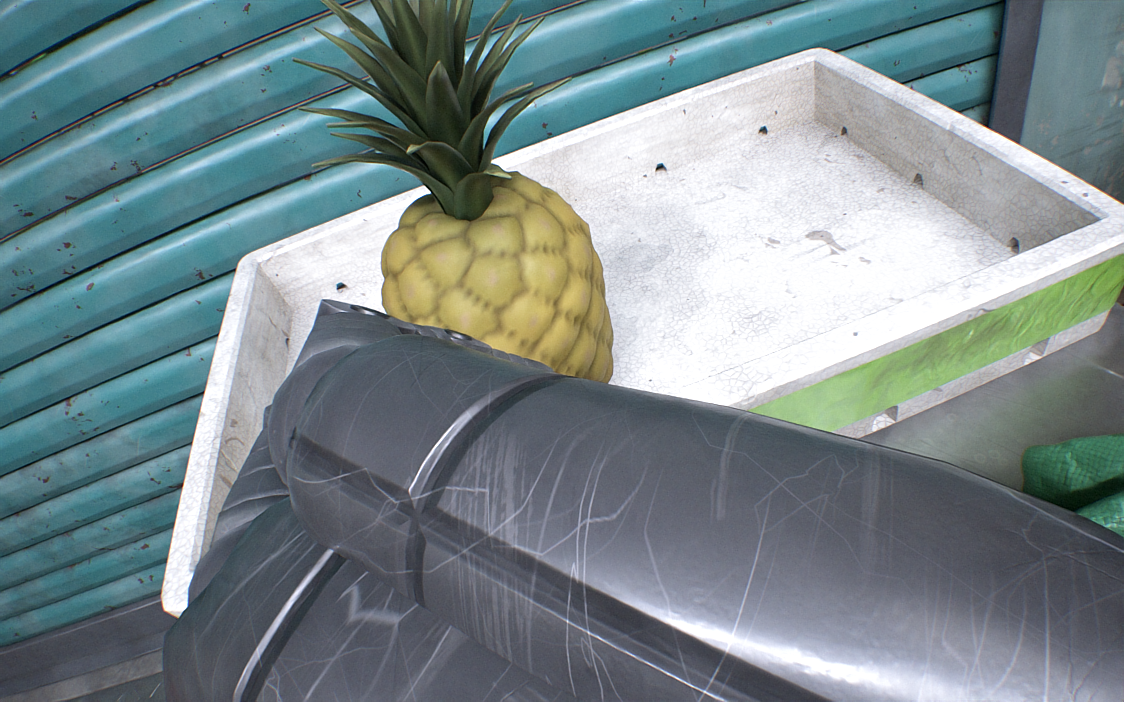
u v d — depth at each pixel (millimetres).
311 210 715
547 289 274
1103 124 1027
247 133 651
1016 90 840
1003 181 365
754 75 516
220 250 714
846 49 775
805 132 540
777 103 535
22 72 545
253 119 641
